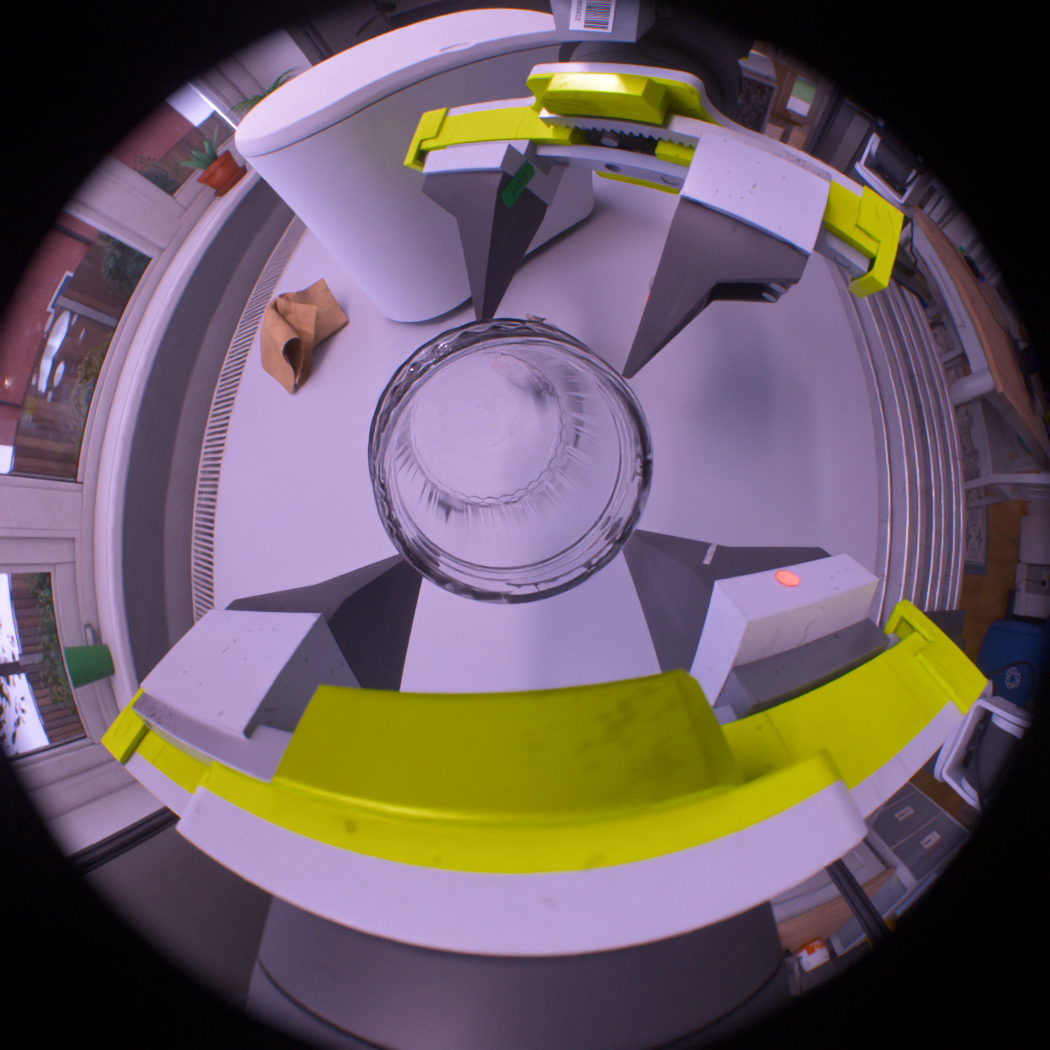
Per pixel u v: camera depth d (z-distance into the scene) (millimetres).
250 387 301
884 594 162
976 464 539
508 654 238
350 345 272
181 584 386
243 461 297
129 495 273
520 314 241
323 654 51
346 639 59
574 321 233
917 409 137
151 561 322
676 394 219
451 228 163
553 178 80
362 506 262
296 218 391
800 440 198
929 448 129
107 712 231
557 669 231
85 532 243
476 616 243
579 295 233
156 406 295
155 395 287
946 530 122
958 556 116
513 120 55
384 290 199
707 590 51
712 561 59
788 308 195
